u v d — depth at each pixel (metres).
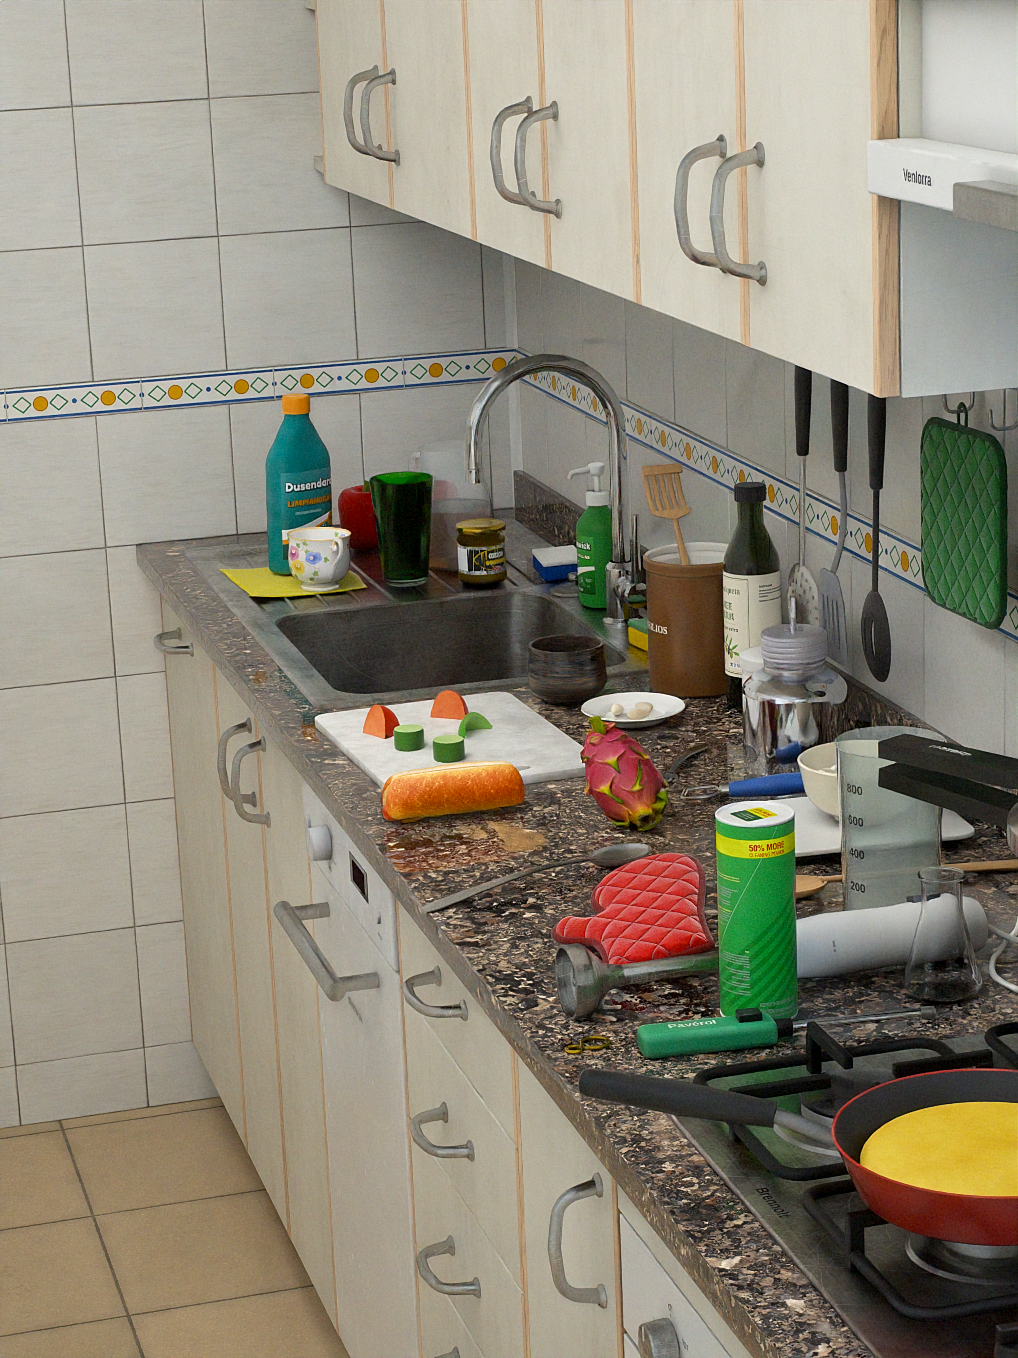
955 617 3.074
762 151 2.509
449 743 3.273
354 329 4.511
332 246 4.472
